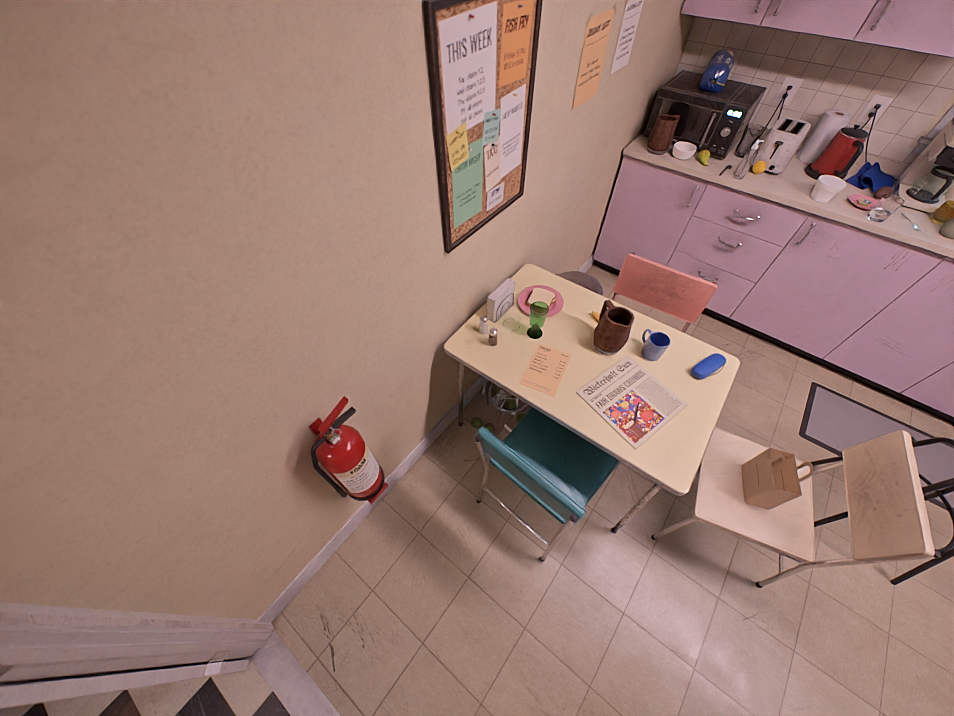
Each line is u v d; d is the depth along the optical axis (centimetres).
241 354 84.3
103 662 89.7
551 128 143.5
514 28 99.8
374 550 174.9
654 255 250.5
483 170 120.7
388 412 152.5
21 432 58.8
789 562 168.9
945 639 150.6
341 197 84.8
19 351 54.0
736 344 244.3
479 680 146.5
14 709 142.1
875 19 151.0
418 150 96.1
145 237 59.5
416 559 172.4
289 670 148.6
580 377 142.9
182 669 116.0
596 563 170.3
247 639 142.0
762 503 137.0
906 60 171.2
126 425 71.6
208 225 65.9
